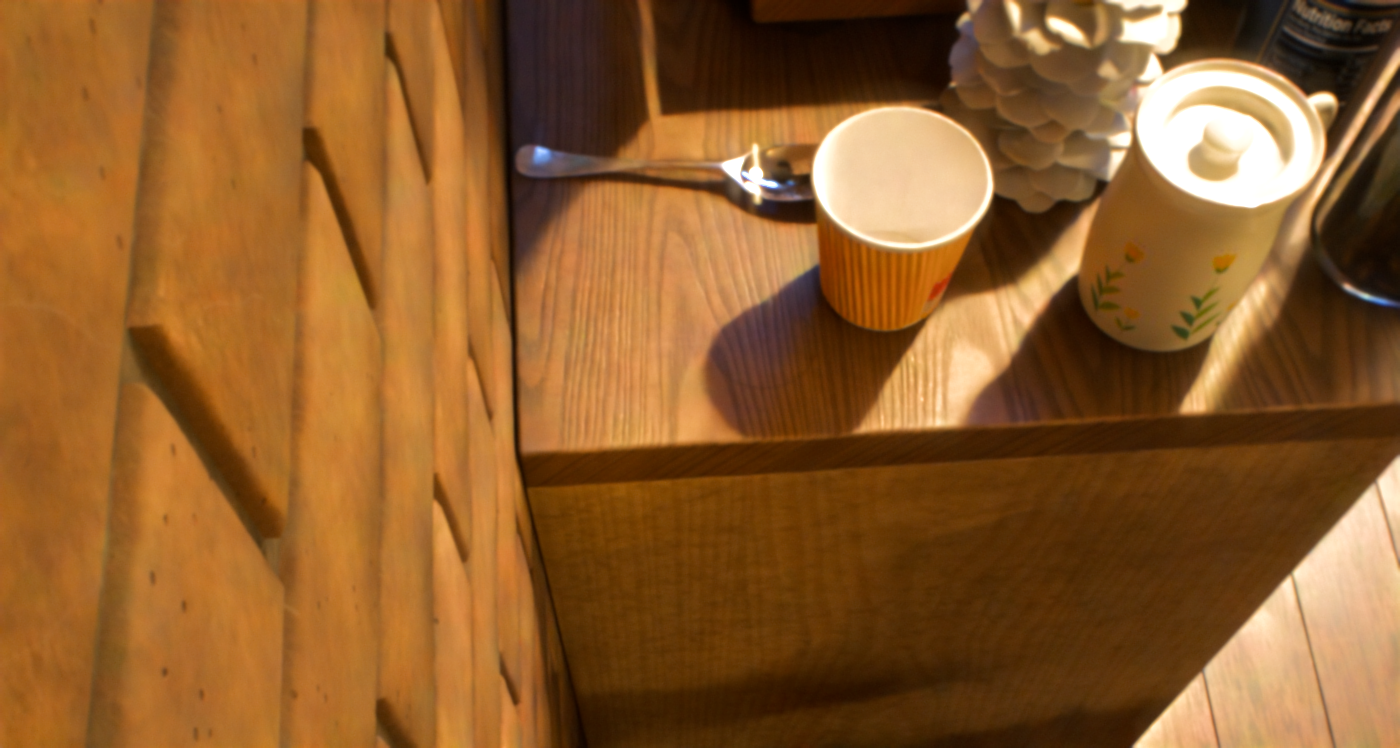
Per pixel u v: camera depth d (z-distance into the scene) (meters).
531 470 0.717
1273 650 1.646
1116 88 0.702
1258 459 0.759
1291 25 0.682
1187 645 1.015
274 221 0.262
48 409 0.157
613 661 0.967
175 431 0.199
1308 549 0.873
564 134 0.775
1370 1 0.652
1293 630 1.655
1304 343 0.726
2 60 0.152
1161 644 1.009
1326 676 1.634
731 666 0.991
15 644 0.145
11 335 0.149
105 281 0.177
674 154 0.770
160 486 0.192
